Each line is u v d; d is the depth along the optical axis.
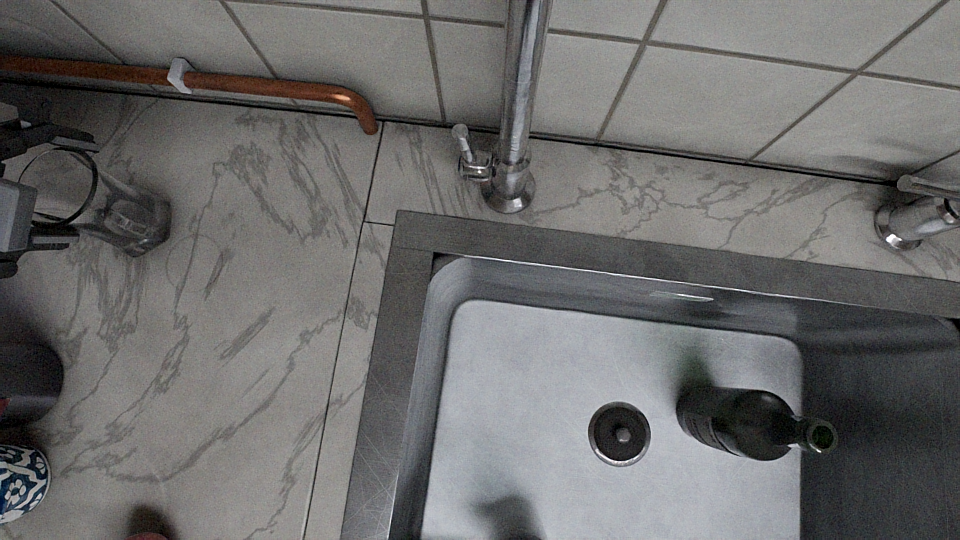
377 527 0.395
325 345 0.431
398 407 0.417
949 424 0.434
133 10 0.361
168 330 0.433
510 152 0.363
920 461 0.459
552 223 0.456
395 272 0.444
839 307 0.455
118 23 0.379
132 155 0.473
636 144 0.471
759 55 0.324
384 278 0.444
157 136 0.477
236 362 0.427
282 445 0.411
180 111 0.484
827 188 0.465
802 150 0.437
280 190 0.464
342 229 0.455
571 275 0.472
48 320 0.435
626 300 0.566
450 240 0.451
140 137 0.477
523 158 0.384
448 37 0.352
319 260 0.448
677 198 0.462
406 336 0.431
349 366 0.426
